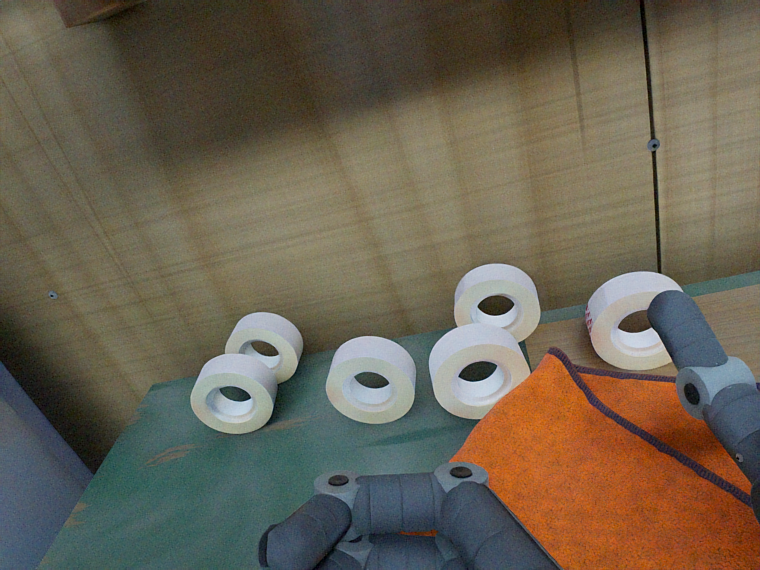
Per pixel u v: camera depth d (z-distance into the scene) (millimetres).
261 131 343
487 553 119
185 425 379
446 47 305
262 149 350
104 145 360
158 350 459
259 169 358
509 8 290
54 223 399
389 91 321
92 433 531
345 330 425
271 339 364
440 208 359
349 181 355
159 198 378
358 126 335
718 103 303
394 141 337
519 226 360
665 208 342
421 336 380
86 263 416
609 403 275
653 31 287
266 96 331
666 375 282
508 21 294
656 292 263
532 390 270
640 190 337
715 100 303
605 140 323
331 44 310
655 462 236
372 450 304
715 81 297
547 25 293
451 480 150
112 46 324
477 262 378
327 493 147
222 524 292
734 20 279
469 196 352
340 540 147
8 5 316
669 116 311
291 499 292
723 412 150
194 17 310
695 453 236
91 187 379
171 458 353
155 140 355
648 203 341
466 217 360
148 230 394
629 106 311
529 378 274
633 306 269
